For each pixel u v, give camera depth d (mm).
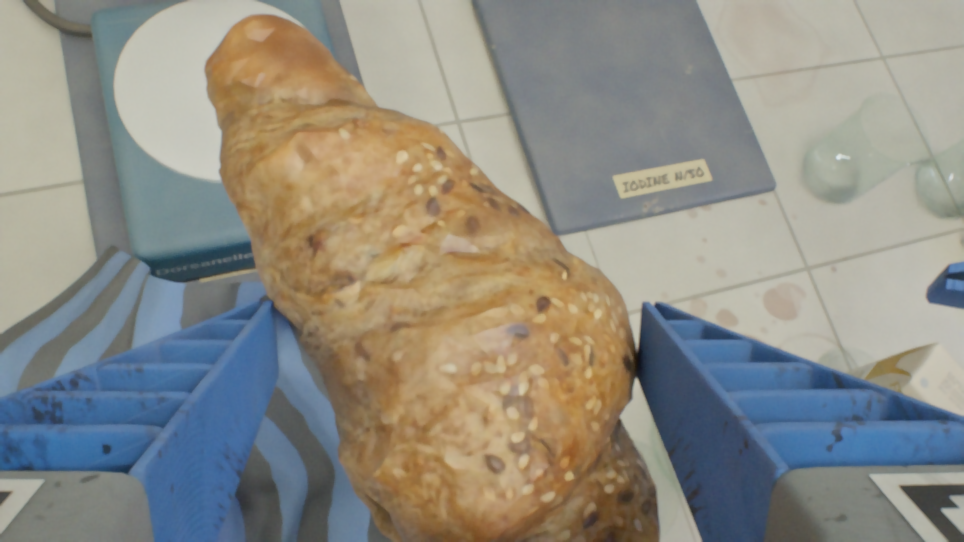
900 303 557
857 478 89
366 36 531
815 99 603
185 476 102
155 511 91
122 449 99
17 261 433
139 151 403
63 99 469
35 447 98
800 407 113
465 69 540
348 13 534
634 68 555
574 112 531
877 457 103
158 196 397
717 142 550
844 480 88
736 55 599
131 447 99
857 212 575
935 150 614
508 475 132
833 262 556
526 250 146
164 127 405
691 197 530
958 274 127
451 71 537
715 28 604
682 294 520
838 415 113
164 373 119
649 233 529
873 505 84
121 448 99
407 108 520
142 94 408
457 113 527
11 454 99
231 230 400
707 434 115
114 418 109
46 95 468
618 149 529
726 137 553
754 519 97
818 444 102
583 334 142
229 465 122
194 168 401
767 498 93
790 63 609
